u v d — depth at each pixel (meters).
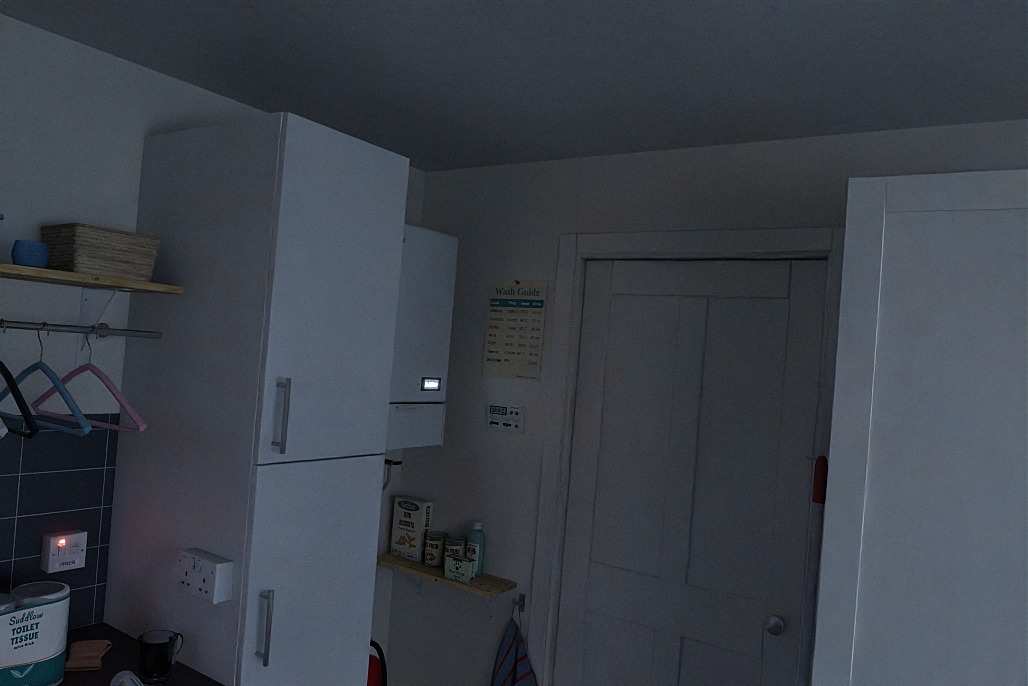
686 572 2.327
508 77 1.893
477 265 2.807
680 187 2.378
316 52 1.823
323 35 1.718
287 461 1.744
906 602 1.432
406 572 2.691
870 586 1.469
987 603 1.358
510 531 2.655
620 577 2.445
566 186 2.612
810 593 1.644
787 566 2.159
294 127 1.706
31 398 1.822
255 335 1.704
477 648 2.704
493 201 2.784
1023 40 1.457
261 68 1.961
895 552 1.448
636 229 2.454
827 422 2.079
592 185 2.555
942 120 1.937
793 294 2.196
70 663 1.706
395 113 2.259
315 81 2.030
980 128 1.925
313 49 1.806
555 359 2.578
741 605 2.224
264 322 1.695
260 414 1.681
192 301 1.849
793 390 2.180
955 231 1.424
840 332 1.521
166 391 1.888
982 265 1.396
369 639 2.002
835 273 2.091
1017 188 1.365
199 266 1.841
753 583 2.221
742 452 2.263
